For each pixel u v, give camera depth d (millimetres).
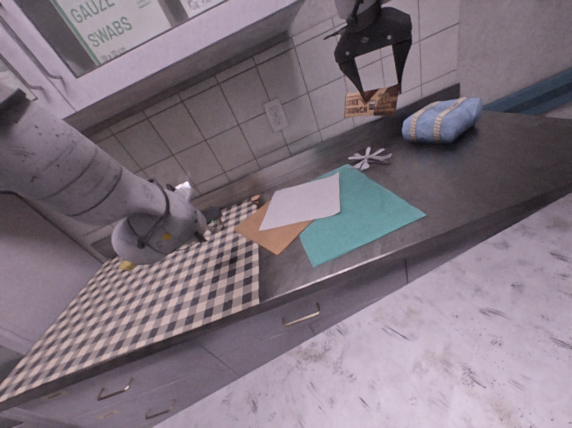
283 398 330
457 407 257
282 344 664
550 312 293
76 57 475
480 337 299
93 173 193
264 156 954
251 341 633
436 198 565
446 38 819
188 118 838
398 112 920
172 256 854
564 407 229
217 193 996
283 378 351
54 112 514
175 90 792
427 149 772
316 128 923
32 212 924
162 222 268
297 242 636
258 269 607
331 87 851
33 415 994
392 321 357
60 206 190
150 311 637
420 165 710
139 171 914
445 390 272
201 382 715
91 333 660
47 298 859
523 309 306
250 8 468
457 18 792
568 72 934
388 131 957
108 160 209
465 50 855
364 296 596
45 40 453
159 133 851
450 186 580
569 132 572
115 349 568
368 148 896
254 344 643
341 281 511
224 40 505
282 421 308
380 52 815
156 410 773
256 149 934
